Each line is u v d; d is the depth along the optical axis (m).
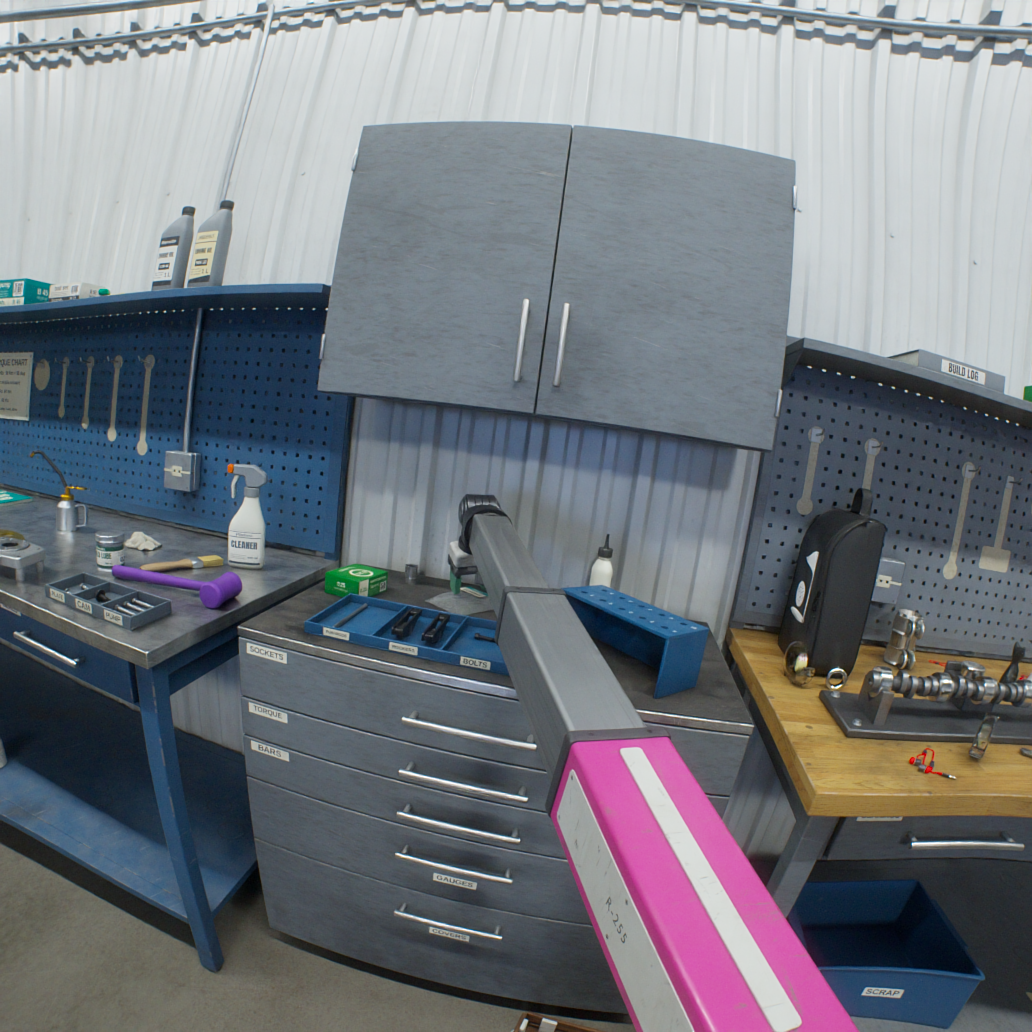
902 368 1.029
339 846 1.057
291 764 1.038
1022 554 1.217
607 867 0.417
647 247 1.024
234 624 1.130
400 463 1.499
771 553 1.340
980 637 1.272
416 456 1.491
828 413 1.265
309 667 0.992
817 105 1.160
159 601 0.990
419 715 0.972
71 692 1.742
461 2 1.253
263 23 1.329
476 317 1.096
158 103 1.436
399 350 1.129
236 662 1.664
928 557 1.272
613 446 1.404
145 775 1.450
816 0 1.104
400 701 0.974
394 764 0.998
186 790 1.449
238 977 1.036
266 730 1.034
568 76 1.260
